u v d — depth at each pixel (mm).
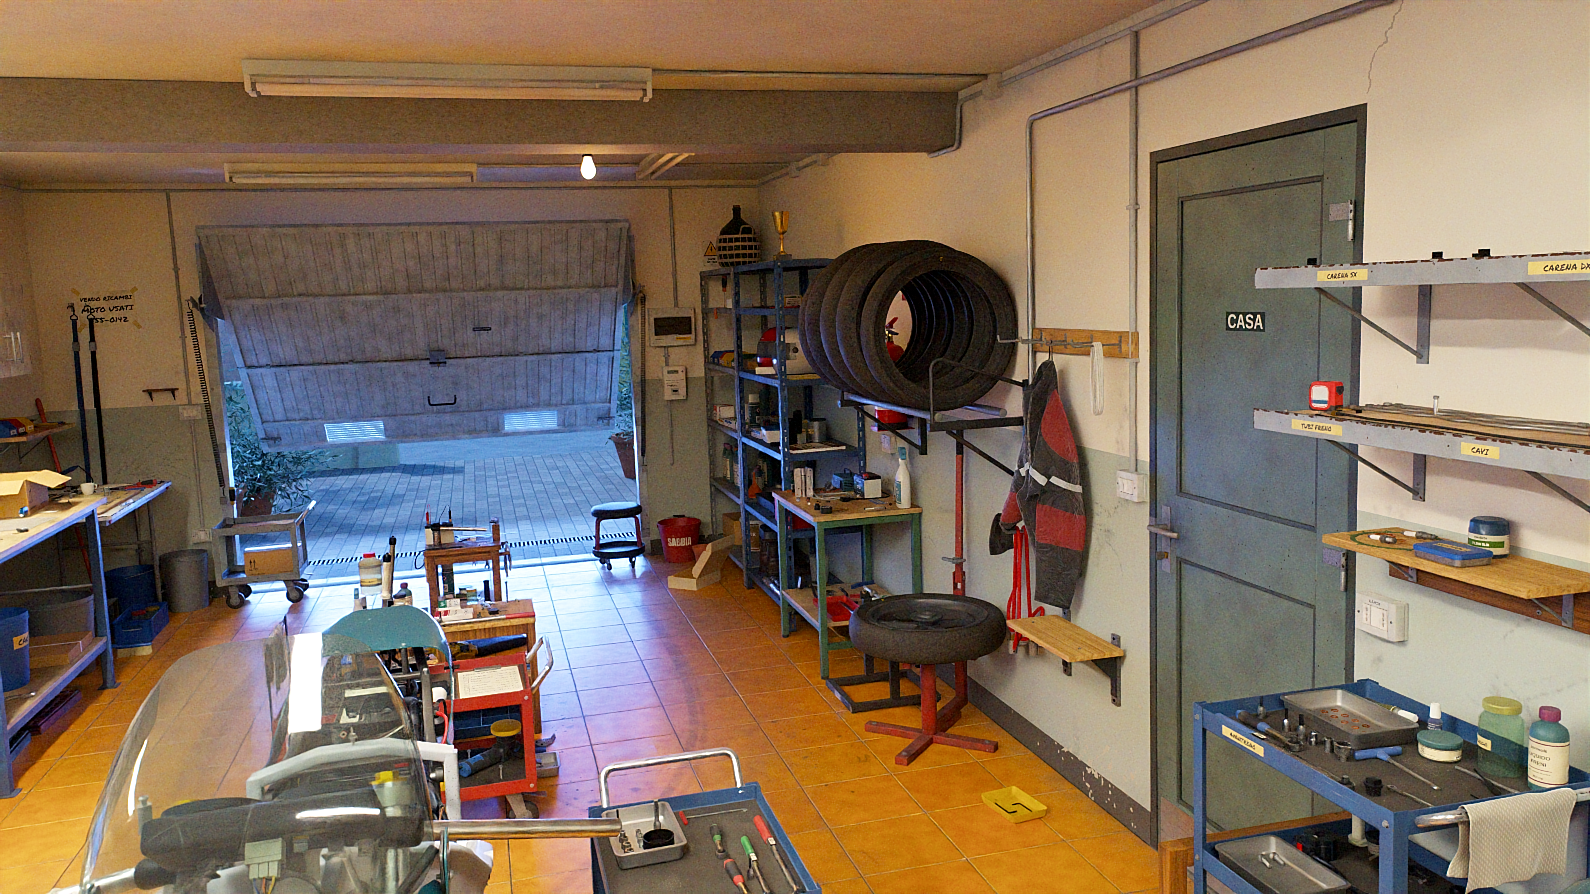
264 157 5916
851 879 3497
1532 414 2229
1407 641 2567
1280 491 2954
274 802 1163
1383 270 2093
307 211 7163
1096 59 3632
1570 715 2199
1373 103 2557
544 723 4879
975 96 4444
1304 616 2901
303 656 2265
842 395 5090
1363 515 2665
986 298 4283
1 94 3783
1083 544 3841
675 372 7798
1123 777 3769
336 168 6229
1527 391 2236
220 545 7235
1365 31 2567
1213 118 3092
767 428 6488
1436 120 2399
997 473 4526
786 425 5922
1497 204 2273
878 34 3547
